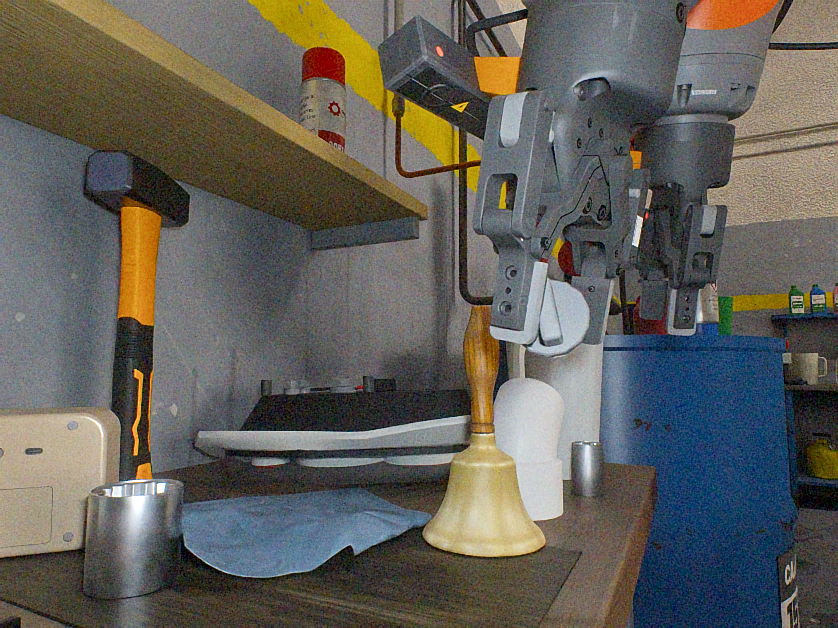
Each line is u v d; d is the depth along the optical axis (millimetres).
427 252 1259
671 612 762
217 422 681
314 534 329
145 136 517
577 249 303
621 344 804
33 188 498
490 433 364
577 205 238
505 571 302
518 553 326
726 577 770
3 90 433
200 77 427
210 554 303
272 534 343
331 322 908
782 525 811
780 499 835
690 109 406
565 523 403
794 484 3800
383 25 1111
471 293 1507
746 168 4630
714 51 386
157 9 625
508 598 266
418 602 261
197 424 653
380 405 552
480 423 365
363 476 578
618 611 291
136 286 476
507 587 279
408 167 1188
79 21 346
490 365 366
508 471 351
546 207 238
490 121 225
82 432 333
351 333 961
